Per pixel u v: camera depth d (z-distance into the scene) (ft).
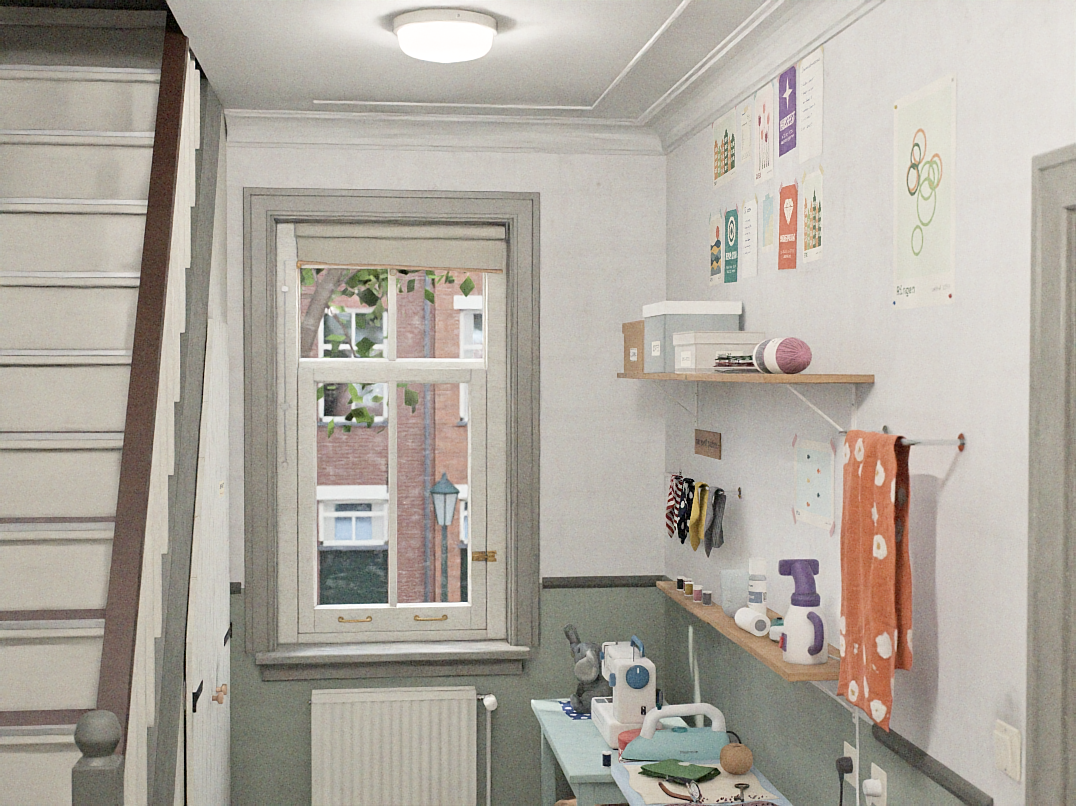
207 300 13.643
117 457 11.782
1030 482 7.272
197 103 13.276
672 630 16.038
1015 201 7.591
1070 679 7.003
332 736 15.691
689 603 14.030
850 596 9.038
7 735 10.274
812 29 10.765
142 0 15.555
